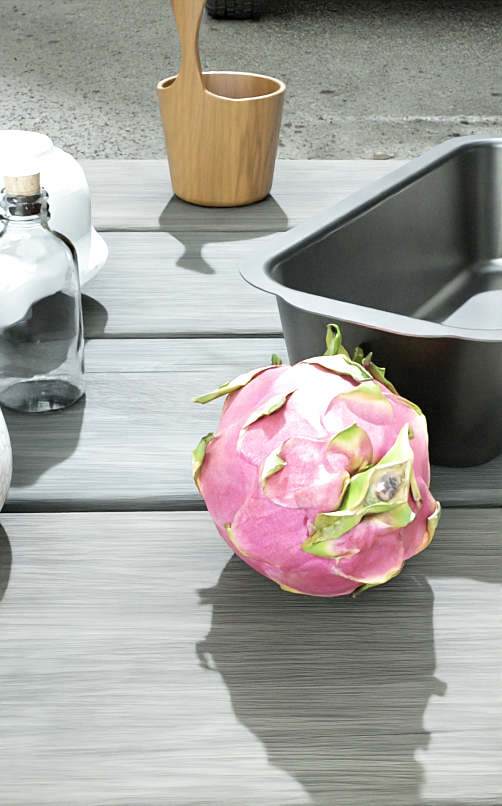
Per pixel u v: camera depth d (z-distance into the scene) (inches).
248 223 28.59
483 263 25.86
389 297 22.44
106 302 24.18
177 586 15.70
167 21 216.20
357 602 15.44
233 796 12.48
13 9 225.48
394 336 17.30
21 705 13.66
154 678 14.09
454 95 167.66
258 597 15.51
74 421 19.69
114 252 26.73
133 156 138.73
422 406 17.79
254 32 207.76
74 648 14.56
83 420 19.73
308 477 12.97
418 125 152.78
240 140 28.47
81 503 17.66
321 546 13.14
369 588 15.71
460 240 25.07
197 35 27.14
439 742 13.21
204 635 14.81
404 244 22.78
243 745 13.13
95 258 22.94
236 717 13.52
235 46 196.66
